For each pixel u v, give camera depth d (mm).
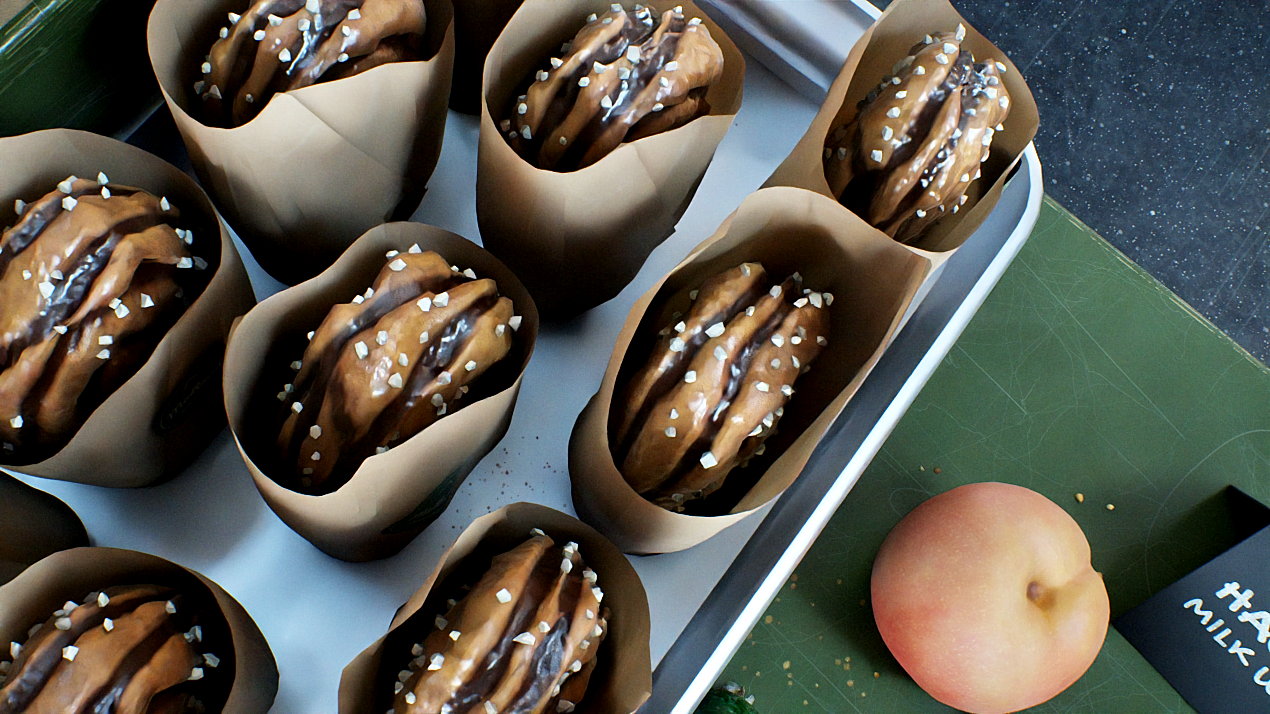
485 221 496
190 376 444
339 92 408
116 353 412
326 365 408
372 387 397
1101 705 575
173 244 418
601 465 433
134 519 532
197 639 405
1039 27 1743
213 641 417
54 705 355
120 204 411
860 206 475
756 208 434
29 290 386
